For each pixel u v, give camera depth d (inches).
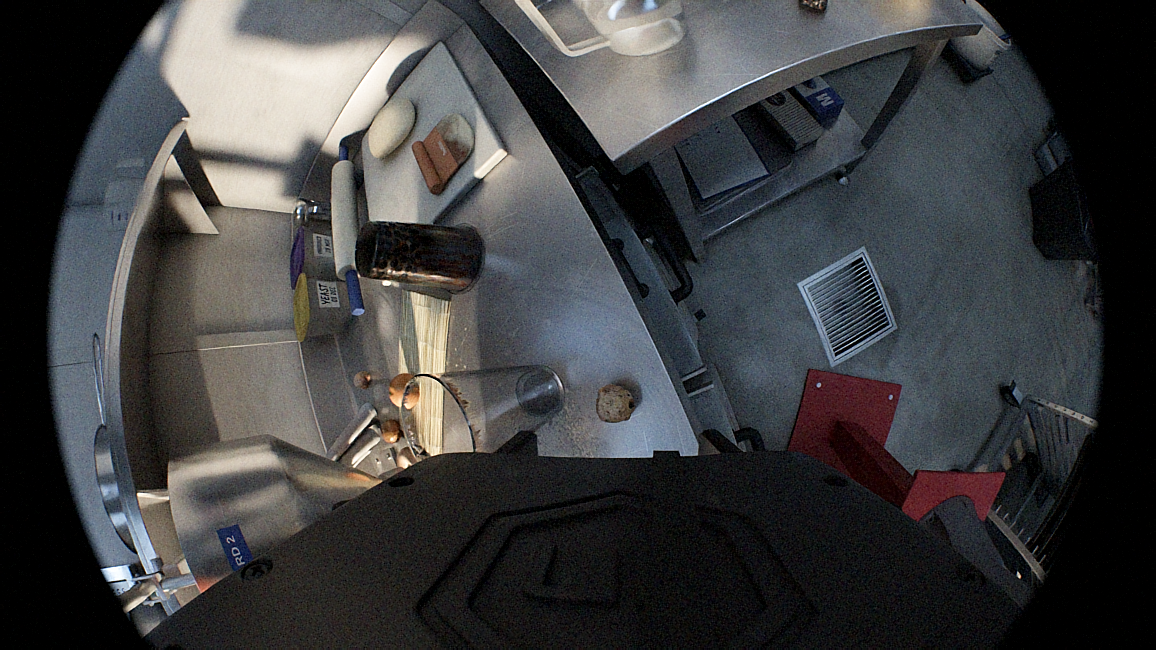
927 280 24.20
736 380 39.93
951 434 21.24
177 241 9.91
